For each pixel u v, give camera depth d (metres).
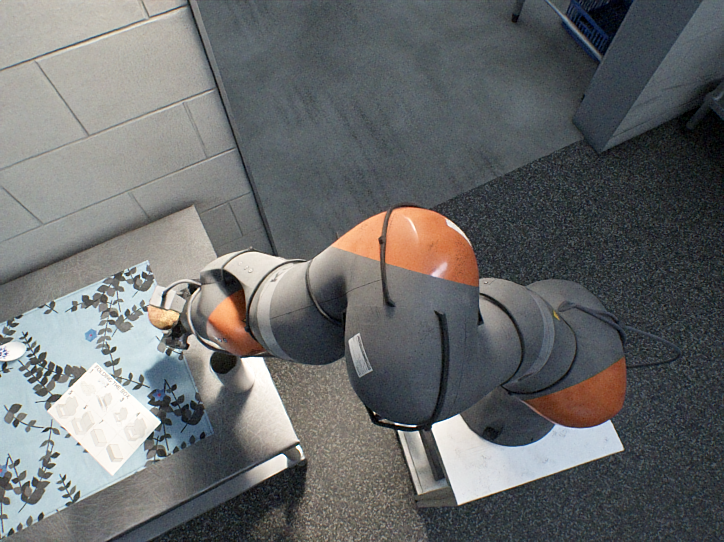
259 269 0.754
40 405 1.200
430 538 1.881
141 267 1.334
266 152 2.553
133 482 1.133
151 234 1.373
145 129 1.144
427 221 0.534
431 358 0.500
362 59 2.783
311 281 0.626
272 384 1.214
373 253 0.538
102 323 1.276
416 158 2.529
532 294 0.685
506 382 0.642
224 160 1.345
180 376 1.223
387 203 2.432
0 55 0.875
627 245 2.332
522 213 2.403
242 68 2.768
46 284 1.320
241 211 1.568
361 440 2.017
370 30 2.865
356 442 2.014
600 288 2.253
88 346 1.254
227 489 1.721
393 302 0.504
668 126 2.587
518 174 2.486
